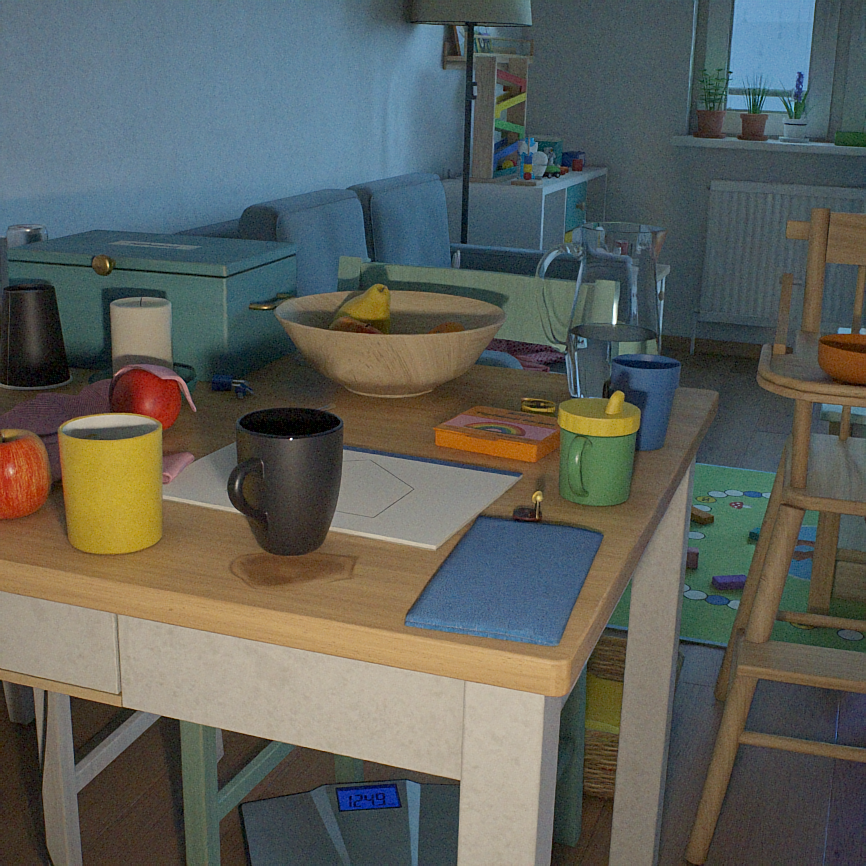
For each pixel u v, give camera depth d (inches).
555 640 33.99
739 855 74.06
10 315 57.53
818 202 190.29
